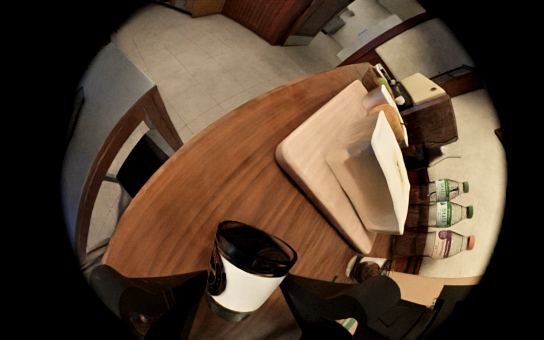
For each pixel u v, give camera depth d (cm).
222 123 9.5
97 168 6.4
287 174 11.6
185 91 80.6
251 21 109.0
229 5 82.9
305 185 10.8
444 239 10.3
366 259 12.9
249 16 100.9
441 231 12.2
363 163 9.0
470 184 12.4
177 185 7.3
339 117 14.4
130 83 8.4
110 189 41.3
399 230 9.9
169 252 6.1
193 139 8.7
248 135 10.4
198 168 8.2
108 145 7.9
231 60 104.6
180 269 6.2
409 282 9.4
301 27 115.1
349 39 277.6
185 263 6.5
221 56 99.2
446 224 12.5
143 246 5.1
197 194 8.0
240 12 95.7
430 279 6.6
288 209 11.2
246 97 108.1
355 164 9.6
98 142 5.7
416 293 6.9
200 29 84.9
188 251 6.9
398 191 9.5
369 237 14.6
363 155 8.6
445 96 14.5
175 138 29.7
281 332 8.2
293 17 89.2
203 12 76.7
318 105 15.4
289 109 12.9
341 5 72.7
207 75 91.1
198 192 8.0
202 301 6.2
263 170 10.6
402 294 8.7
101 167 7.4
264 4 76.7
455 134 17.7
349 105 16.6
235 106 102.0
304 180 10.5
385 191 8.9
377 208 10.6
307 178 10.5
